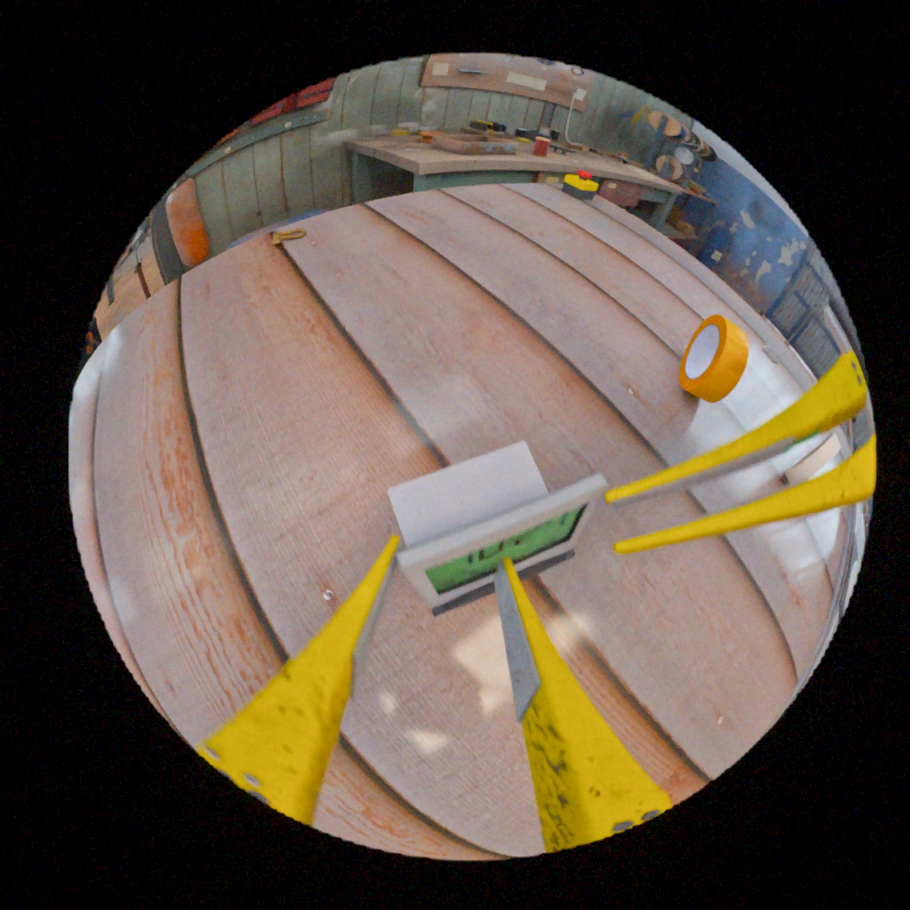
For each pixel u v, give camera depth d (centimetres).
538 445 31.4
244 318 34.9
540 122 133.6
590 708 6.0
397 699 19.8
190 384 29.3
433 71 74.5
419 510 18.1
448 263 44.5
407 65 63.8
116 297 157.4
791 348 249.2
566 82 99.3
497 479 19.1
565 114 131.4
